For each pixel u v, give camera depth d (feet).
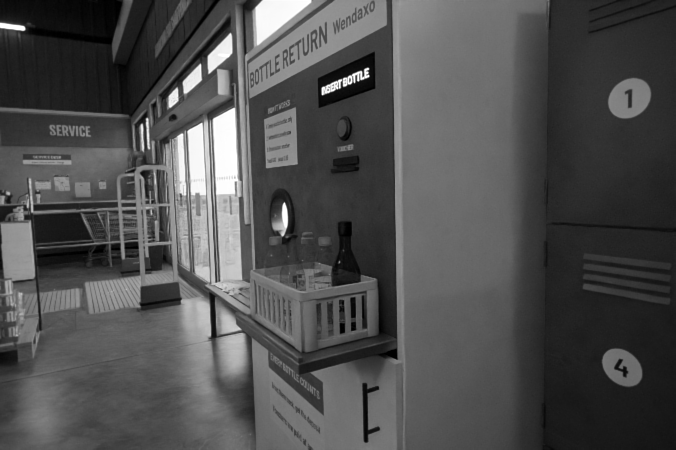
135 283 20.174
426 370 3.311
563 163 3.172
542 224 3.962
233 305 10.385
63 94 34.060
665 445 2.723
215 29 15.188
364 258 3.536
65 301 17.187
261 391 5.636
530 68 3.754
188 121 18.699
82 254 26.673
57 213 23.551
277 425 5.231
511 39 3.607
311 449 4.460
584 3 2.975
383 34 3.147
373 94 3.294
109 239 24.914
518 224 3.785
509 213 3.714
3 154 32.247
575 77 3.059
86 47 34.761
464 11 3.313
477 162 3.477
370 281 3.240
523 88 3.720
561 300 3.252
